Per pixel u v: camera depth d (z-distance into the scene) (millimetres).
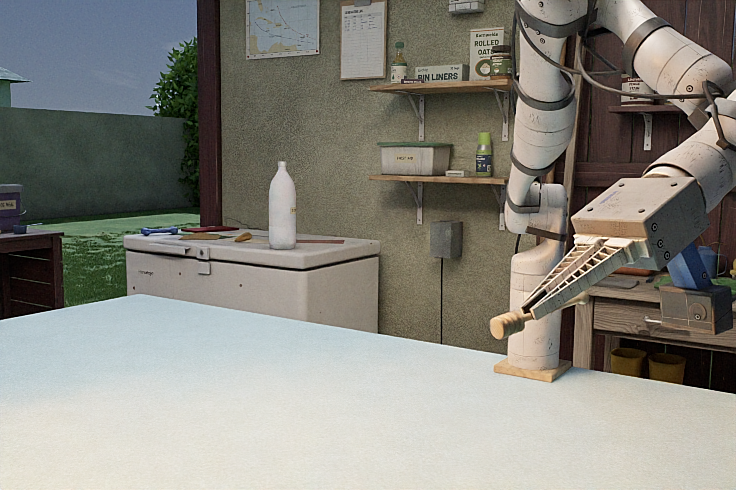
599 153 2691
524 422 1095
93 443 997
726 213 2484
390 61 3020
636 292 2192
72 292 6287
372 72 3053
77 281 6726
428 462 949
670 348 2623
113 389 1224
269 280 2668
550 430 1064
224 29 3485
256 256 2685
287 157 3355
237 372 1327
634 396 1219
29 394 1194
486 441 1020
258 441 1011
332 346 1513
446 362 1406
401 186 3053
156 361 1390
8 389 1218
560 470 929
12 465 925
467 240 2911
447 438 1030
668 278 2317
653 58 884
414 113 2984
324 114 3222
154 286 3001
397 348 1503
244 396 1197
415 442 1014
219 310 1844
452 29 2860
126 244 3063
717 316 757
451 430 1060
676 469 936
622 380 1306
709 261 2418
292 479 895
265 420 1091
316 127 3252
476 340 2933
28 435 1023
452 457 965
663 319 808
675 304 792
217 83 3528
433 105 2936
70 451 970
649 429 1072
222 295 2801
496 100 2792
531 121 1121
